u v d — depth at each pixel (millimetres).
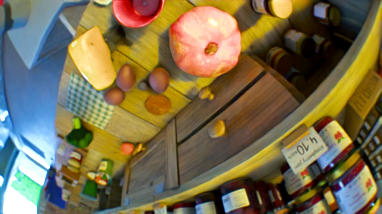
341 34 314
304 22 350
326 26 351
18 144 1392
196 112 431
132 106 481
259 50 408
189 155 350
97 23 304
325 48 312
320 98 160
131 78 369
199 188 266
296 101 206
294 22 352
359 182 69
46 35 313
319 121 177
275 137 197
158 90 395
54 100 1077
